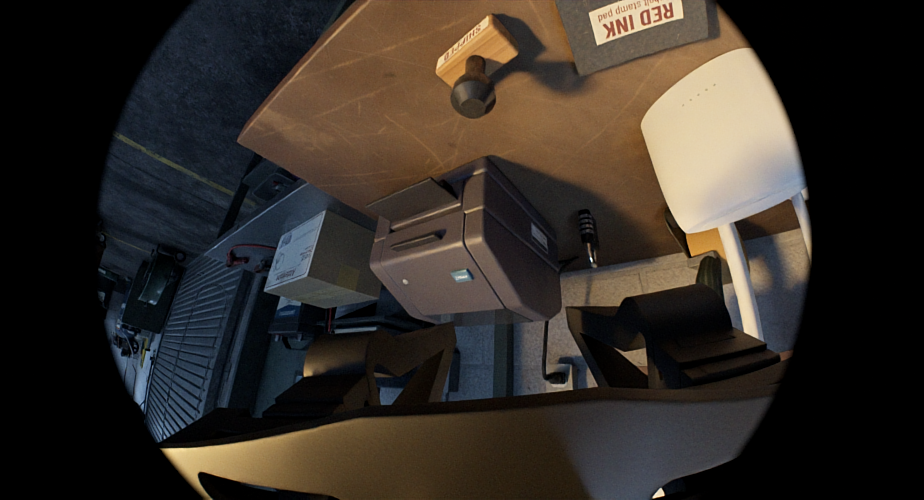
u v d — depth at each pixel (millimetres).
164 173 2026
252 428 59
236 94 1388
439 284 418
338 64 292
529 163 406
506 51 247
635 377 97
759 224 481
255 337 1898
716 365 50
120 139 1656
